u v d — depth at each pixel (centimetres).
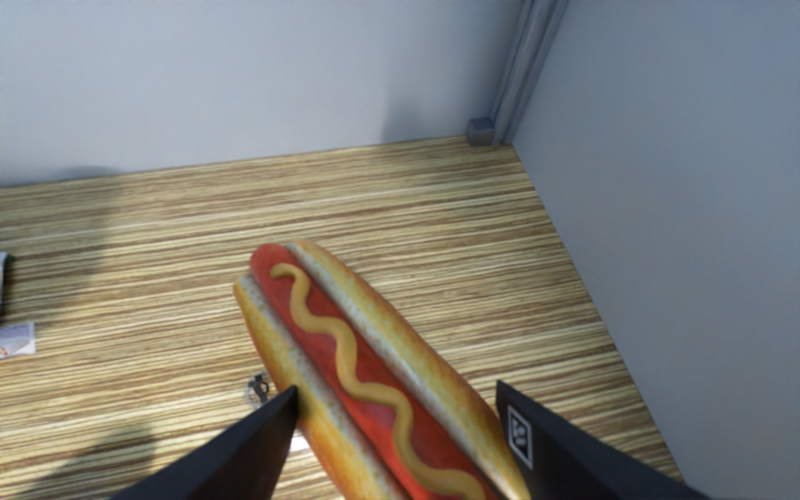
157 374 40.8
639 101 34.8
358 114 55.7
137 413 38.6
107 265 48.2
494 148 61.8
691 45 29.0
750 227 26.7
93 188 55.3
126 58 42.4
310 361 12.3
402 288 47.2
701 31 28.0
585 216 45.5
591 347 43.5
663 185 33.5
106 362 41.4
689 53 29.2
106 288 46.4
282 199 54.8
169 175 57.0
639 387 40.6
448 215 53.8
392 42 46.7
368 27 44.5
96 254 49.1
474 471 9.7
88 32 39.4
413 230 52.2
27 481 35.2
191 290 46.5
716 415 31.7
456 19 45.7
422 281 47.8
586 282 47.4
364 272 48.4
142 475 35.7
